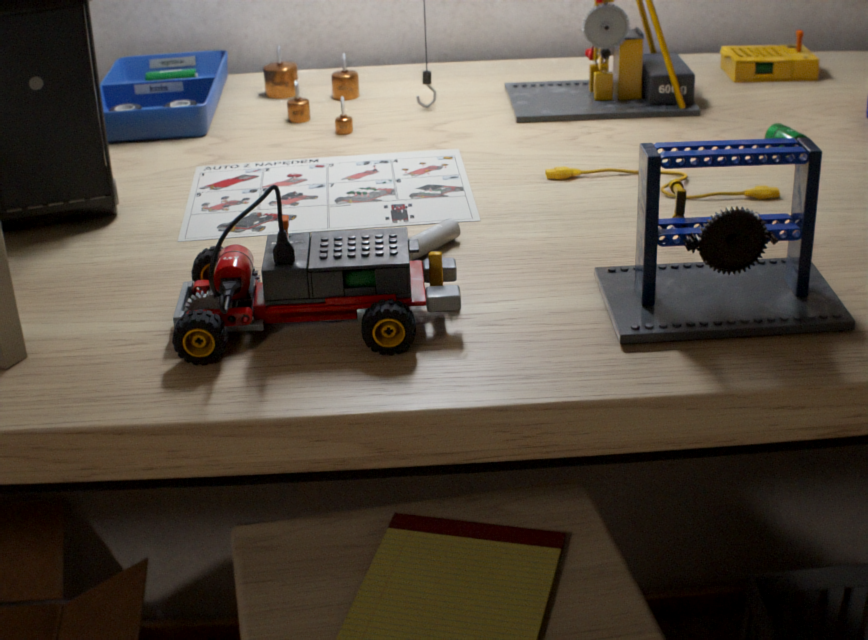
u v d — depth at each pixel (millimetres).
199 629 1553
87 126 846
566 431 654
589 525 1050
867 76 1151
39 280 804
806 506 1528
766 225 709
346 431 647
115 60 1223
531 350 697
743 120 1039
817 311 708
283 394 664
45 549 1412
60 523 1432
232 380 679
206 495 1473
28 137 838
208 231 863
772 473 1501
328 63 1237
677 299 728
